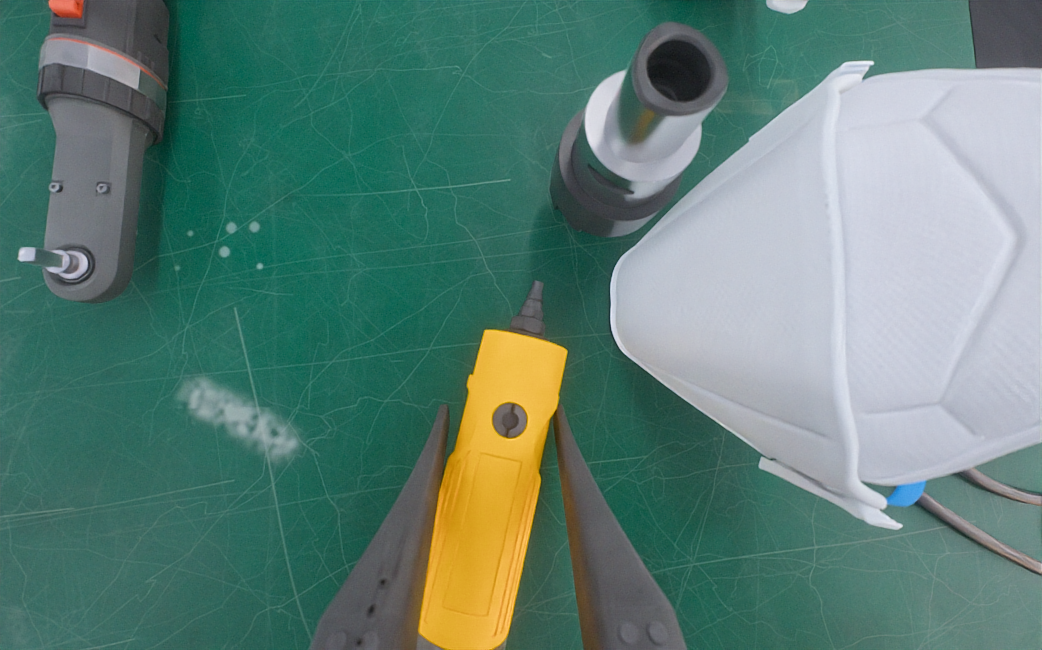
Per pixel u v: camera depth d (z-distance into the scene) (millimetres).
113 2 153
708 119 202
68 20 146
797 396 109
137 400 170
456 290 184
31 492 164
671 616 92
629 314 173
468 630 127
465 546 132
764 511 186
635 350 174
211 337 174
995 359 85
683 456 185
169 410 171
